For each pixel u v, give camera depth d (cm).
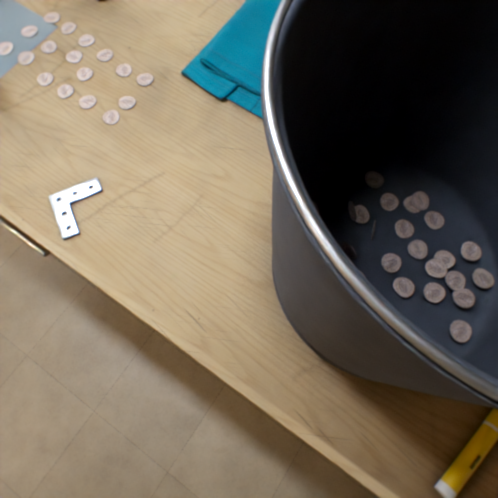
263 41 50.6
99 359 124.9
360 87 32.4
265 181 45.3
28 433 117.4
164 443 116.8
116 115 48.2
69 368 123.9
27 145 46.8
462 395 17.5
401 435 36.3
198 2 55.1
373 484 34.9
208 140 47.2
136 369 123.9
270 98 15.4
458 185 41.8
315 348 36.4
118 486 112.9
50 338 127.0
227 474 114.1
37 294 131.9
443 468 35.4
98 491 112.4
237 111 48.7
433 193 43.8
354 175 44.5
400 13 26.8
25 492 112.2
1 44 52.0
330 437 36.2
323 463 115.2
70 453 115.7
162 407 120.1
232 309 40.2
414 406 37.1
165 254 42.2
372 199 43.7
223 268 41.7
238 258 42.1
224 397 121.2
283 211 20.2
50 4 54.8
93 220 43.5
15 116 48.2
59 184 45.0
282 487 113.1
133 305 40.3
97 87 49.8
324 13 22.1
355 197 43.8
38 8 54.5
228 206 44.2
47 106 48.8
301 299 25.6
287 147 15.7
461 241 42.1
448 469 34.8
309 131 32.9
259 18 51.5
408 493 34.7
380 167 44.3
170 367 124.2
